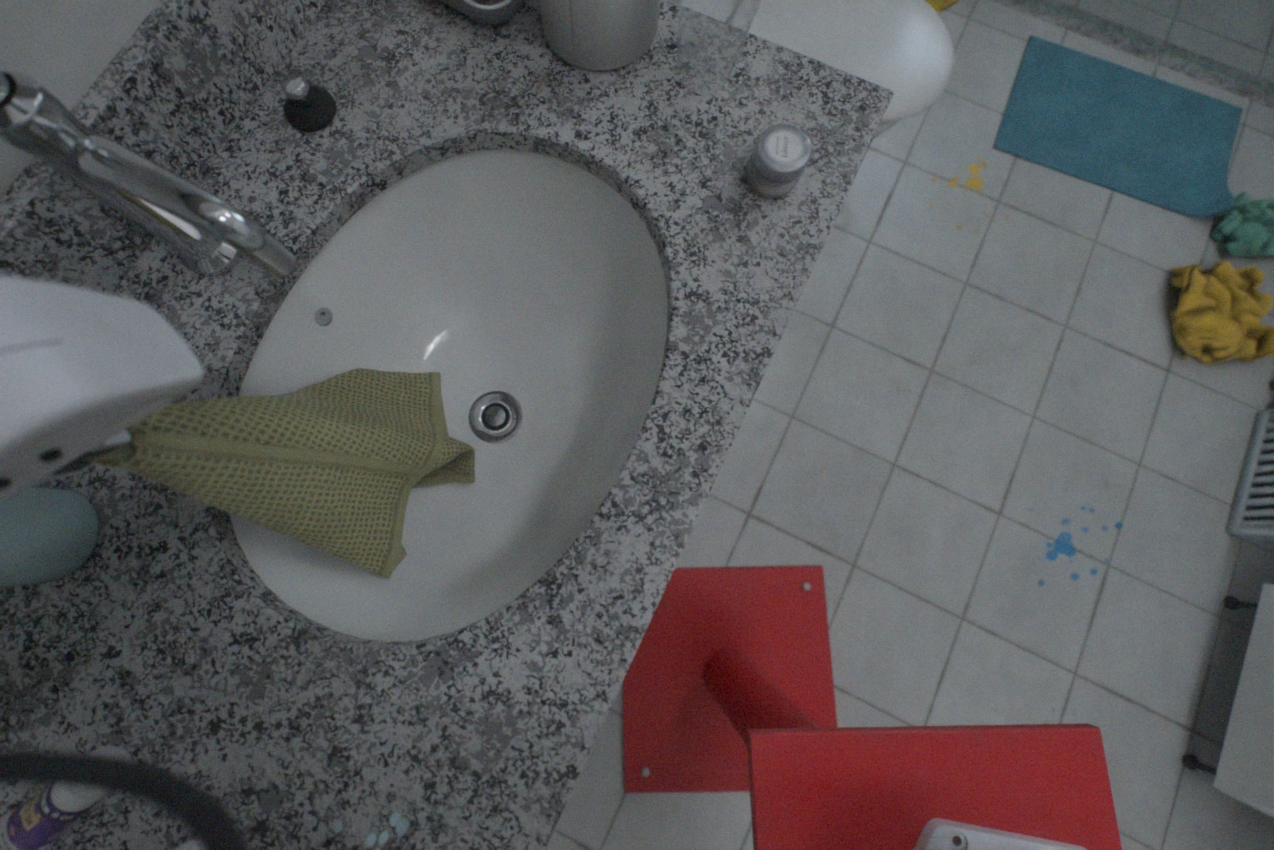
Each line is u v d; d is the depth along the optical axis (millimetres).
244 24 359
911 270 1303
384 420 417
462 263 495
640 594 324
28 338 138
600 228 448
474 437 514
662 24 405
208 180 378
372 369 482
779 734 426
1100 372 1253
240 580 326
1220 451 1217
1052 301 1288
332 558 414
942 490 1198
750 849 1059
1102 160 1357
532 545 447
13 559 281
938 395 1241
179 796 111
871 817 414
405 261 462
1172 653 1132
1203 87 1407
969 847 402
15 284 142
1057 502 1194
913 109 890
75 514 315
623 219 421
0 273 299
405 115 389
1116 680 1121
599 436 478
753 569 1152
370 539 399
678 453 340
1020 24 1445
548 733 308
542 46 401
